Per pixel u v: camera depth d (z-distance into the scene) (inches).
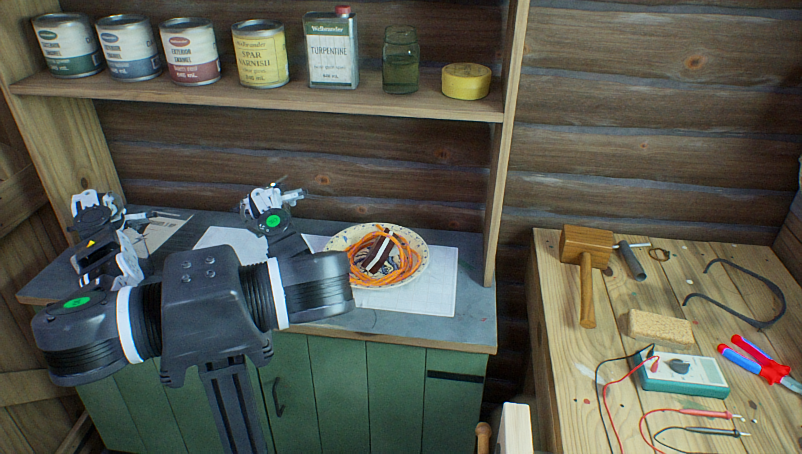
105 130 57.01
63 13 45.83
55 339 24.11
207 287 25.46
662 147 49.33
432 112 40.02
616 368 39.00
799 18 42.08
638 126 48.72
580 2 43.65
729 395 37.04
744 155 48.69
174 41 41.81
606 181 52.39
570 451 33.32
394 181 55.51
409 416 50.49
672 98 46.65
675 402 36.50
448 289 48.63
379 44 47.64
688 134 48.64
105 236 35.20
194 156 57.36
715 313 44.04
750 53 43.66
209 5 48.01
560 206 54.29
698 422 35.17
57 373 24.87
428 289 48.58
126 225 46.60
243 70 42.86
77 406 64.07
